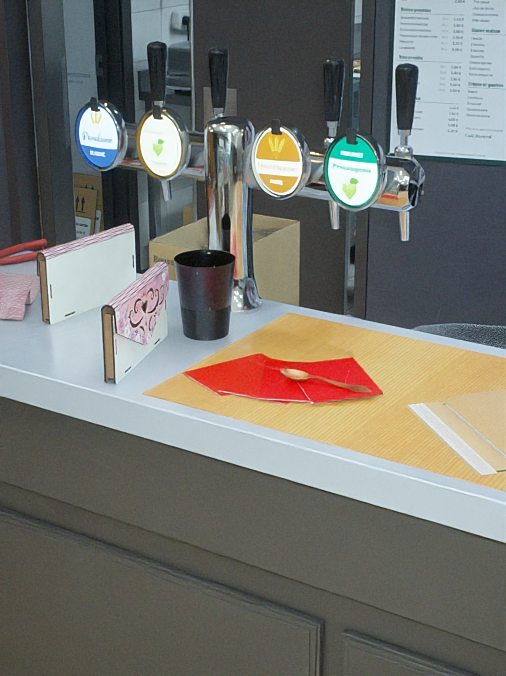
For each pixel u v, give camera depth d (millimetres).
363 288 3489
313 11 3364
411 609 1415
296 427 1375
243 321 1697
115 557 1697
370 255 3452
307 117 3471
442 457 1304
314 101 3449
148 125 1704
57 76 3983
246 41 3453
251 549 1522
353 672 1522
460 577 1365
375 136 3332
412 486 1267
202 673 1670
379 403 1435
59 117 4021
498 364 1546
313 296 3652
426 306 3451
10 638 1877
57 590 1782
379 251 3440
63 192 4101
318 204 3549
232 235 1692
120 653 1749
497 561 1332
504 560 1327
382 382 1493
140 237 5484
